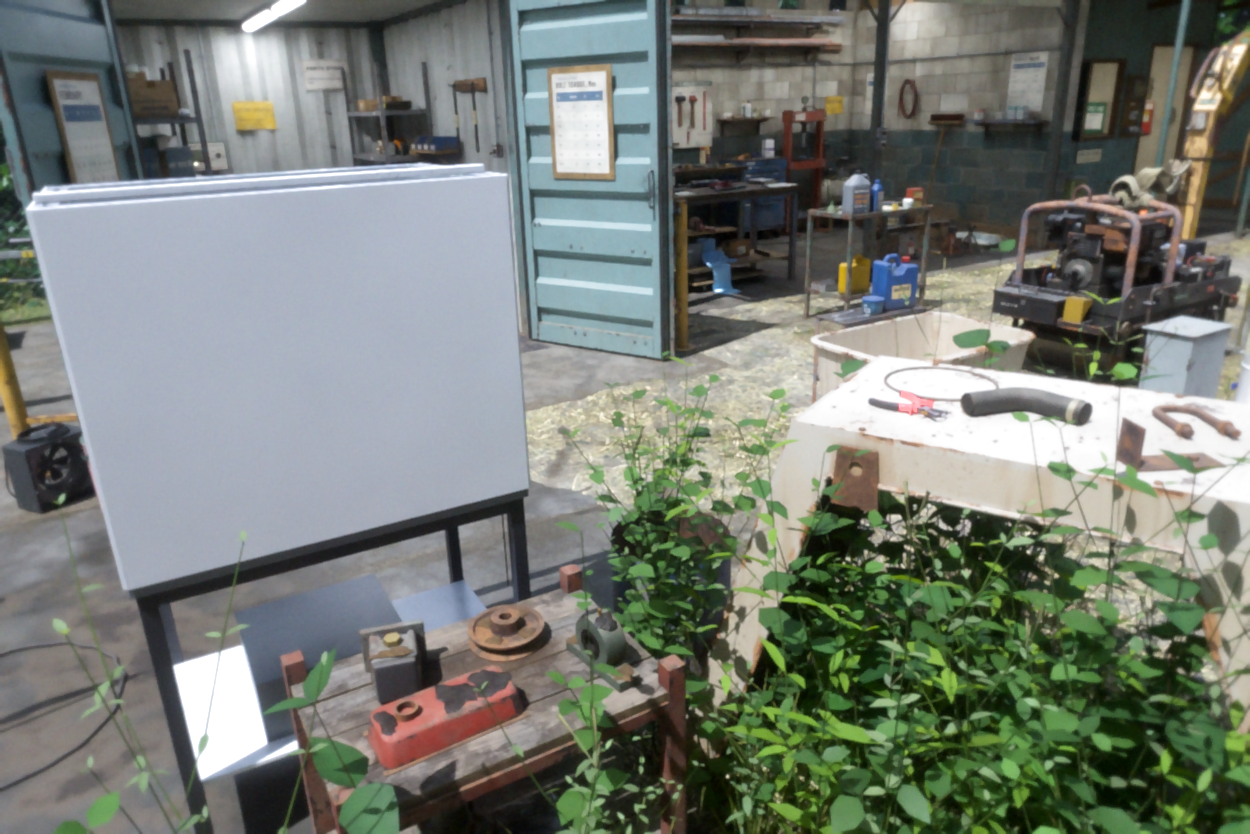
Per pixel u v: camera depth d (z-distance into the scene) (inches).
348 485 71.97
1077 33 333.11
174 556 66.60
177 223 60.46
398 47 303.81
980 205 384.17
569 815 56.74
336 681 67.25
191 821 40.84
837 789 61.67
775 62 406.70
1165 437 63.38
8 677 104.52
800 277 321.38
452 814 70.01
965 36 374.15
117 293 59.83
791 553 73.08
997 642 71.03
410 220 68.45
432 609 99.65
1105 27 372.31
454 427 75.30
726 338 243.34
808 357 222.74
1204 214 423.40
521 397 77.76
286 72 301.76
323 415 69.31
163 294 61.25
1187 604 51.57
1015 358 162.74
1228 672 56.39
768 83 407.87
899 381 77.82
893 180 423.60
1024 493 60.47
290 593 120.74
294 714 67.68
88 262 58.48
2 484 160.97
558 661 68.74
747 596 77.10
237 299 63.76
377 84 275.00
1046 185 351.25
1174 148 435.94
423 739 58.71
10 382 157.58
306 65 304.18
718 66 391.51
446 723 59.48
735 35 391.71
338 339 68.23
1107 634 50.68
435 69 274.57
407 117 311.26
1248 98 399.24
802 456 69.71
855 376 79.56
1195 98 206.60
